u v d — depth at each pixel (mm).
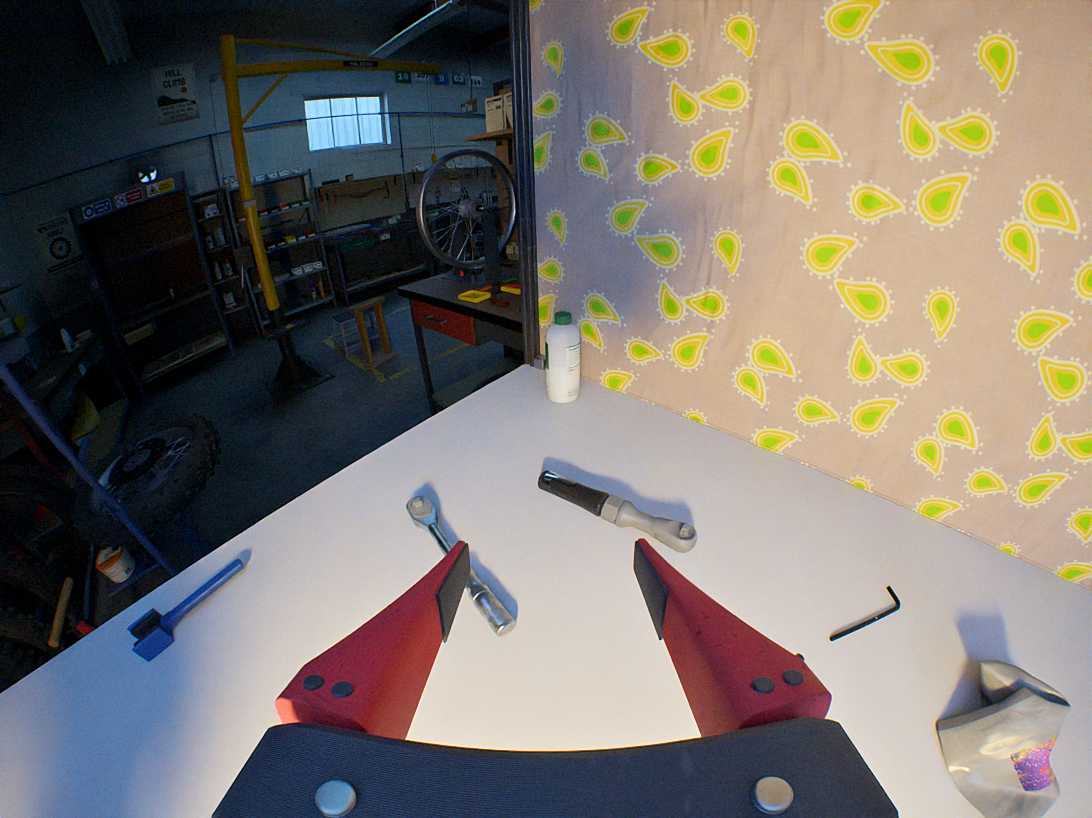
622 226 648
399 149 4463
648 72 469
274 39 2552
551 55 543
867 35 250
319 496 581
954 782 156
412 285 1736
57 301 1957
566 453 669
